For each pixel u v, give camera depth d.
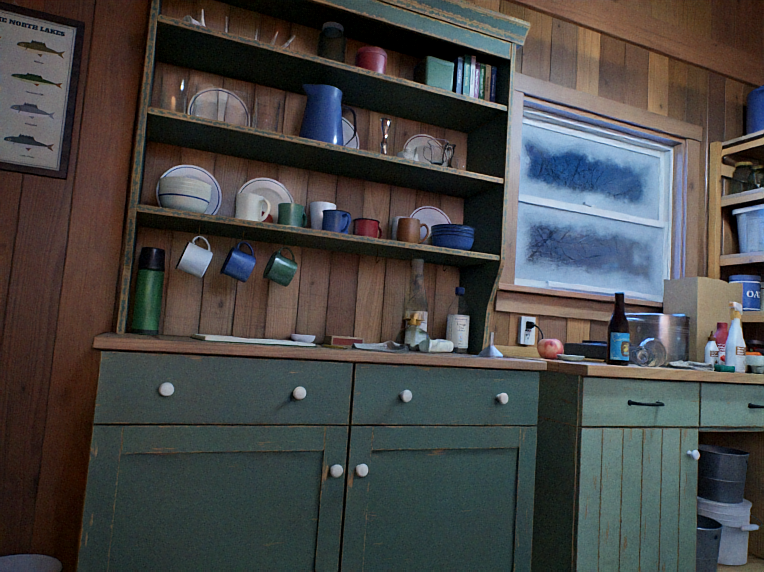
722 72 2.919
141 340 1.342
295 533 1.479
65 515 1.693
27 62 1.712
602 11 2.615
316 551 1.491
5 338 1.658
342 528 1.532
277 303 1.961
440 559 1.639
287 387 1.484
